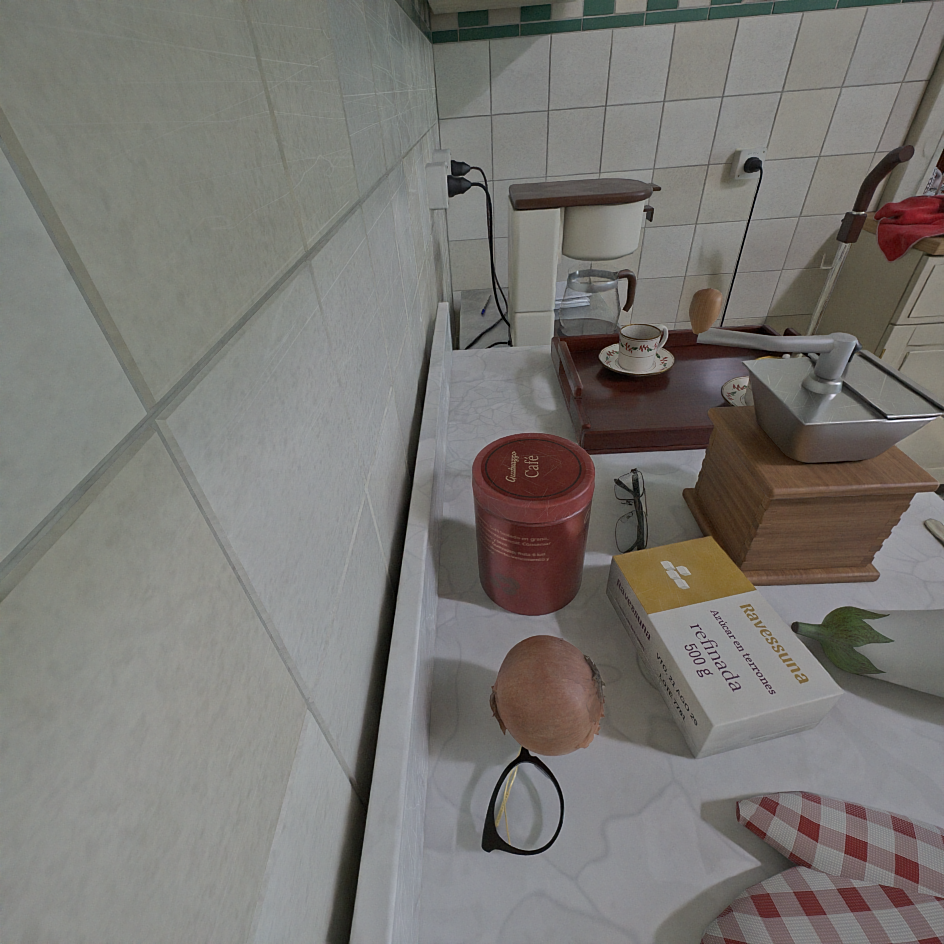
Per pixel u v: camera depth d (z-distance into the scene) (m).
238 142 0.175
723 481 0.473
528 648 0.324
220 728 0.146
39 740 0.088
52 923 0.089
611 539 0.510
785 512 0.404
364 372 0.345
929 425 1.498
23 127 0.091
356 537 0.304
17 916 0.083
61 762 0.092
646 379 0.756
